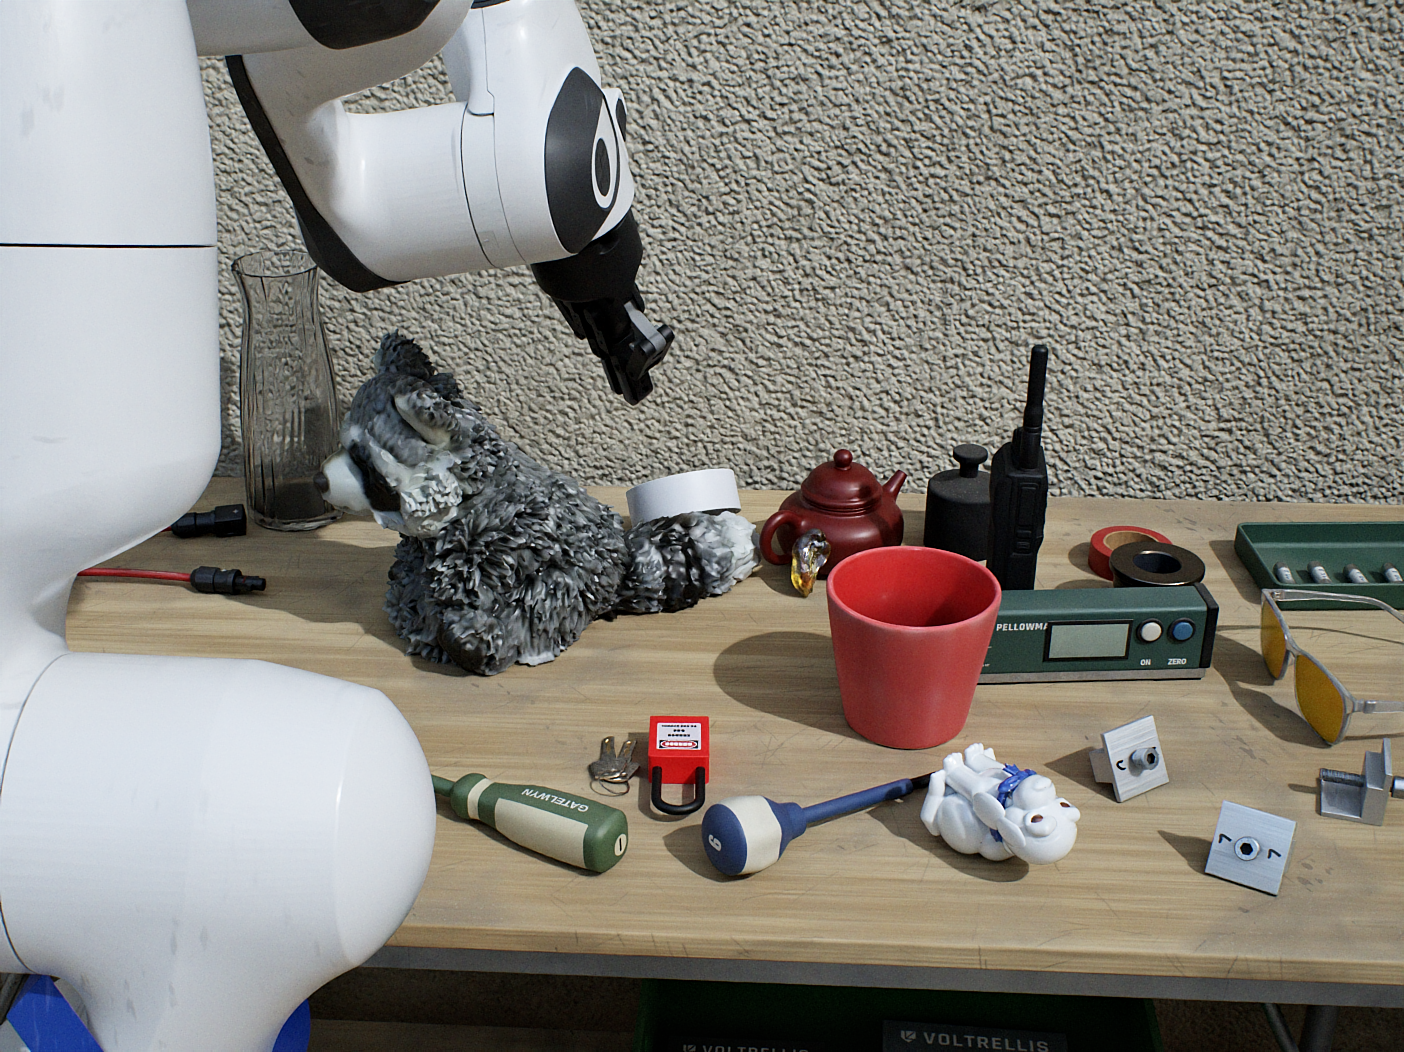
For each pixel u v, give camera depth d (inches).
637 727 45.02
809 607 50.51
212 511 54.40
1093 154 53.68
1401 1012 67.09
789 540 51.79
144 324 22.07
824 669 47.50
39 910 22.59
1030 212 54.58
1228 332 55.86
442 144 39.00
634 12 52.70
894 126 53.69
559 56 40.09
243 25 24.57
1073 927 38.02
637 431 58.62
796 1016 60.36
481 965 40.14
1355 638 48.84
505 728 45.00
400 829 23.20
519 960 40.00
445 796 42.39
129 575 51.64
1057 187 54.19
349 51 31.47
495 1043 64.23
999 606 45.98
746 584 51.74
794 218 55.14
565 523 47.52
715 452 58.77
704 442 58.64
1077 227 54.69
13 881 22.48
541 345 57.51
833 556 51.13
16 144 21.06
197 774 22.41
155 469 22.47
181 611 50.45
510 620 47.35
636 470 59.24
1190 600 46.22
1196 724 45.04
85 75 21.30
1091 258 55.09
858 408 57.77
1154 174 53.83
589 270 45.44
